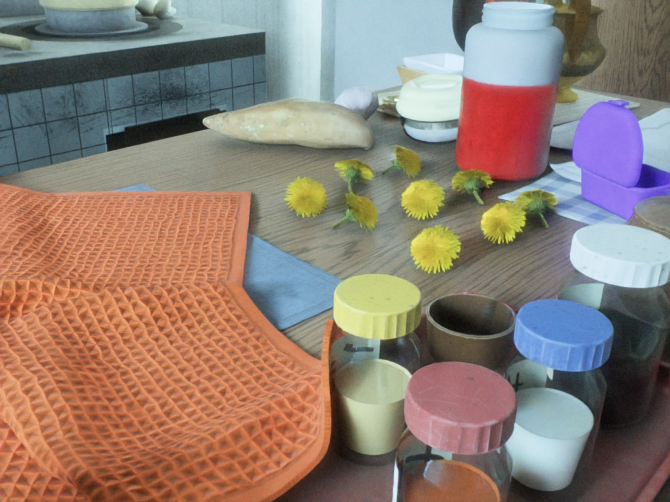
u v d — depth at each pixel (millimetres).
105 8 1871
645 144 844
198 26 2038
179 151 839
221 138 890
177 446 348
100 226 624
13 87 1536
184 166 790
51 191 714
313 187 664
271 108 844
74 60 1616
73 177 752
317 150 851
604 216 672
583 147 673
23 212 628
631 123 619
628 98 1123
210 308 483
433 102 838
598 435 382
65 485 343
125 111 1746
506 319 429
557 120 969
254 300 518
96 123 1700
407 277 556
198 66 1859
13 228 582
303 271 561
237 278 539
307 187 661
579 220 663
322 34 2934
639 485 346
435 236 562
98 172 767
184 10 2598
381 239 621
